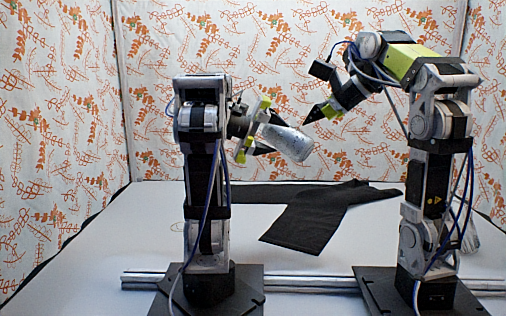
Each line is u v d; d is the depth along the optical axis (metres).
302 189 1.246
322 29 1.195
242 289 0.658
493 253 0.844
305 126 1.293
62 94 0.904
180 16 1.201
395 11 1.165
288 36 1.198
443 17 1.159
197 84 0.533
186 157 0.560
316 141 1.310
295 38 1.202
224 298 0.632
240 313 0.597
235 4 1.182
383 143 1.292
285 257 0.839
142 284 0.730
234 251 0.867
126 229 0.985
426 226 0.576
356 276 0.706
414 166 0.584
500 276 0.709
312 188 1.253
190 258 0.537
